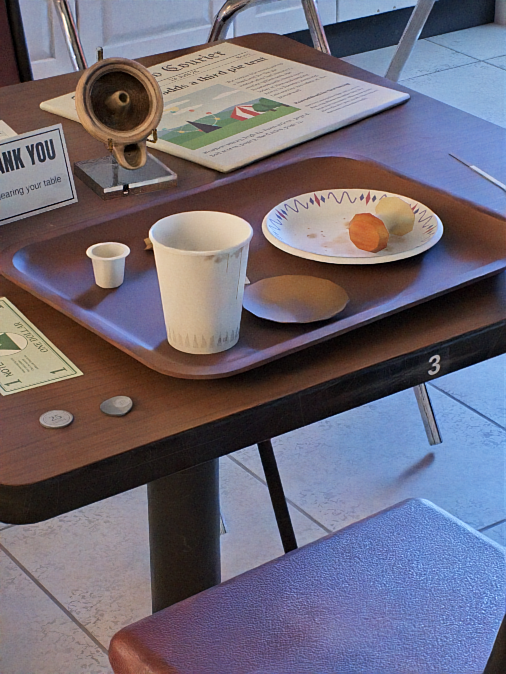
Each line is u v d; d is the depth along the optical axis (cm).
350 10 422.4
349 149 172.9
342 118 178.7
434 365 135.6
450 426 271.0
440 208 156.4
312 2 258.0
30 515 117.9
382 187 161.5
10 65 220.2
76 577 235.3
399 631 148.8
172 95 185.4
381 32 440.8
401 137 175.8
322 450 264.8
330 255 149.0
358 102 183.0
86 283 144.5
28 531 245.5
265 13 408.4
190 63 195.1
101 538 243.8
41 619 226.9
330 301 140.4
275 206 159.0
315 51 201.3
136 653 147.0
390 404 277.4
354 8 422.9
